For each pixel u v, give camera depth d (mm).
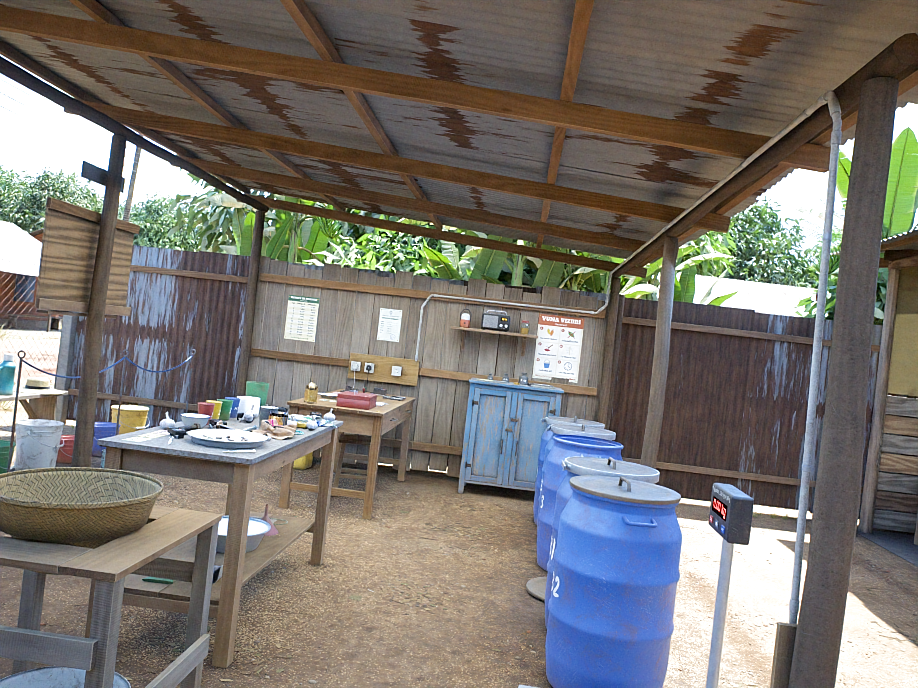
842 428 1759
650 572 2728
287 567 3944
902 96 2392
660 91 2754
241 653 2878
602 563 2737
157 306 7502
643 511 2757
